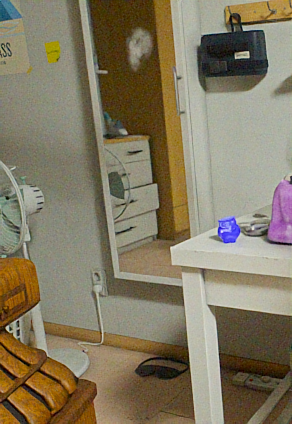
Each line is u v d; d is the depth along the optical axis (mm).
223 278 986
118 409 1772
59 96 2019
